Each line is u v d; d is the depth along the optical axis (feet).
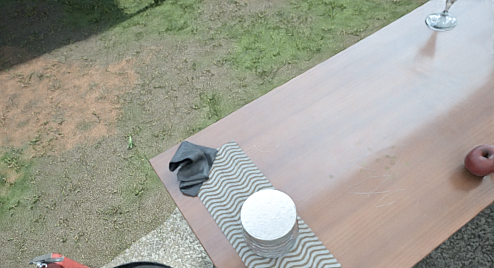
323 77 2.722
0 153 6.479
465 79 2.578
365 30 7.441
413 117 2.433
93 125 6.659
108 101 6.977
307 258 1.962
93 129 6.603
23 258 5.297
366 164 2.262
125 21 8.411
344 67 2.761
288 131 2.464
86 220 5.555
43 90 7.323
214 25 8.014
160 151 6.171
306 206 2.139
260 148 2.406
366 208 2.097
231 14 8.184
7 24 8.729
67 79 7.449
